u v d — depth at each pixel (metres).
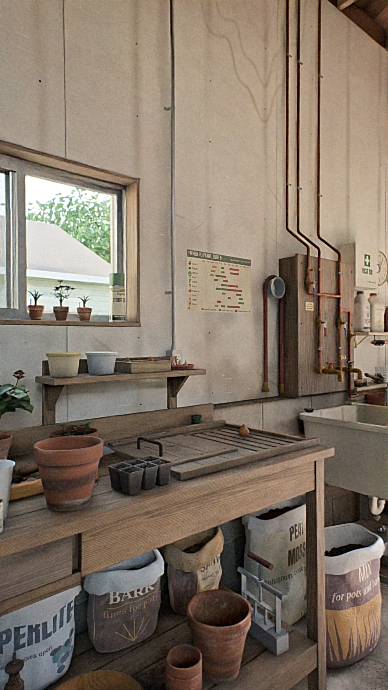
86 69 1.740
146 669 1.404
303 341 2.411
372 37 3.167
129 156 1.864
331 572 1.704
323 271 2.532
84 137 1.733
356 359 3.023
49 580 0.919
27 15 1.597
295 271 2.394
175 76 2.022
